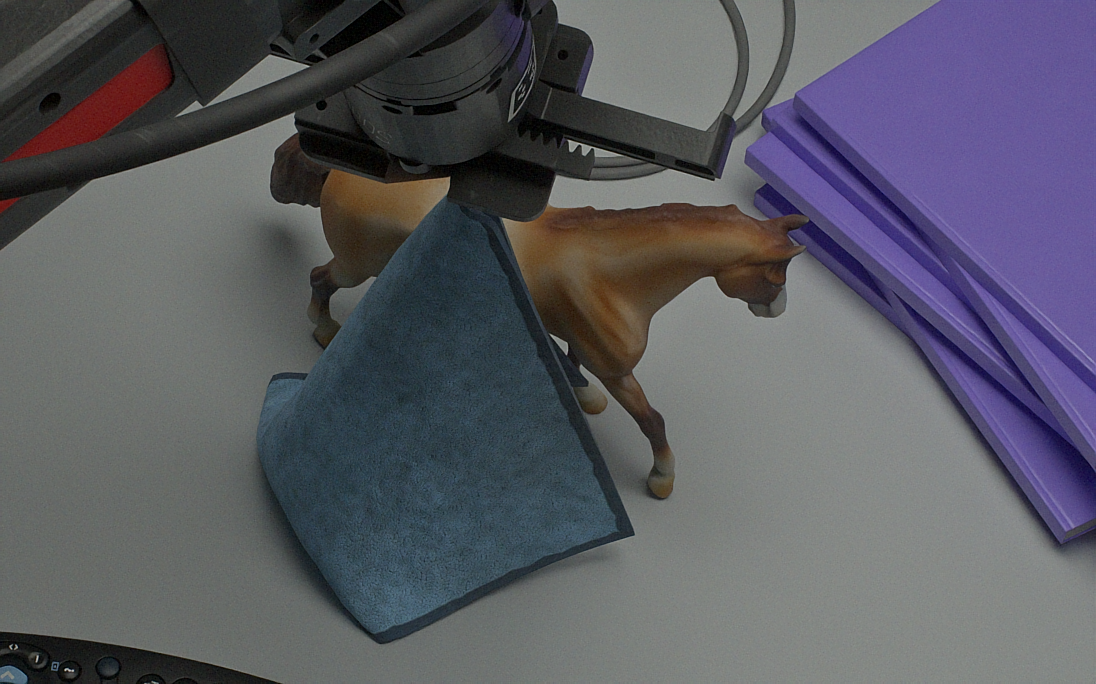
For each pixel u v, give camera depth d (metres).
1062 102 1.096
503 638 1.027
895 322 1.109
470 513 1.006
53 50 0.587
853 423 1.084
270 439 1.025
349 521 1.005
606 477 1.002
